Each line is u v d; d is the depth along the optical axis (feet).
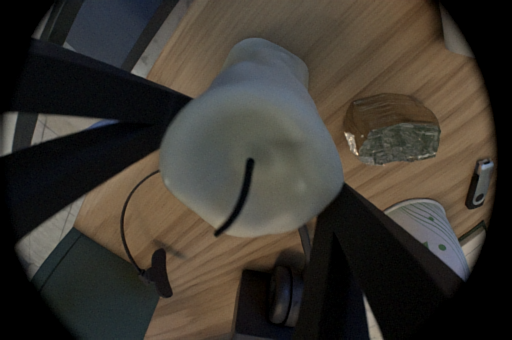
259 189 0.203
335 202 0.185
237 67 0.194
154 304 0.923
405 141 0.405
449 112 0.465
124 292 0.871
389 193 0.607
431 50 0.404
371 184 0.598
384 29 0.400
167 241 0.841
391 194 0.608
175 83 0.509
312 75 0.467
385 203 0.627
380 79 0.453
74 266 0.797
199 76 0.495
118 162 0.171
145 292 0.931
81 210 0.813
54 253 0.766
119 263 0.935
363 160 0.443
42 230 5.598
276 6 0.405
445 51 0.399
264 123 0.164
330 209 0.187
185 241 0.826
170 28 2.172
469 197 0.562
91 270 0.835
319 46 0.435
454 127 0.482
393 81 0.451
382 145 0.415
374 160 0.436
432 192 0.589
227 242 0.800
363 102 0.466
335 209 0.178
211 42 0.454
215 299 1.062
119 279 0.891
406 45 0.409
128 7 1.805
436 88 0.443
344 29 0.412
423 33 0.390
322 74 0.464
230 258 0.851
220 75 0.196
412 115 0.396
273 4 0.404
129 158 0.181
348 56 0.438
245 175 0.165
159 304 1.196
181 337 1.502
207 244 0.820
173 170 0.171
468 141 0.494
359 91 0.472
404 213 0.590
